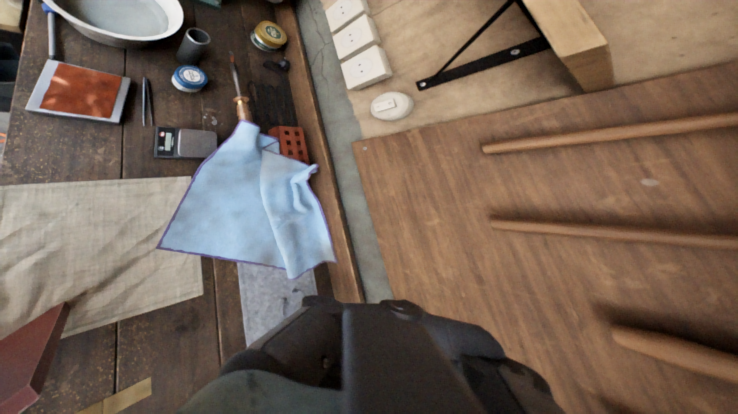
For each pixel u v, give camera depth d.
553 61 0.283
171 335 0.348
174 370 0.336
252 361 0.058
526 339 0.282
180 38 0.531
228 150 0.455
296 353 0.064
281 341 0.066
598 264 0.242
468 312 0.328
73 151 0.359
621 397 0.229
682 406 0.204
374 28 0.468
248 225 0.459
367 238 0.479
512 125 0.298
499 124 0.308
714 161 0.197
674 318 0.209
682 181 0.208
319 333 0.075
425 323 0.088
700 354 0.182
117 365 0.309
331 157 0.565
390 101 0.417
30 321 0.280
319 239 0.542
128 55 0.455
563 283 0.260
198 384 0.345
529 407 0.058
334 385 0.077
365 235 0.483
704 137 0.201
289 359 0.061
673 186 0.211
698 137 0.203
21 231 0.302
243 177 0.492
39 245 0.306
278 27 0.662
